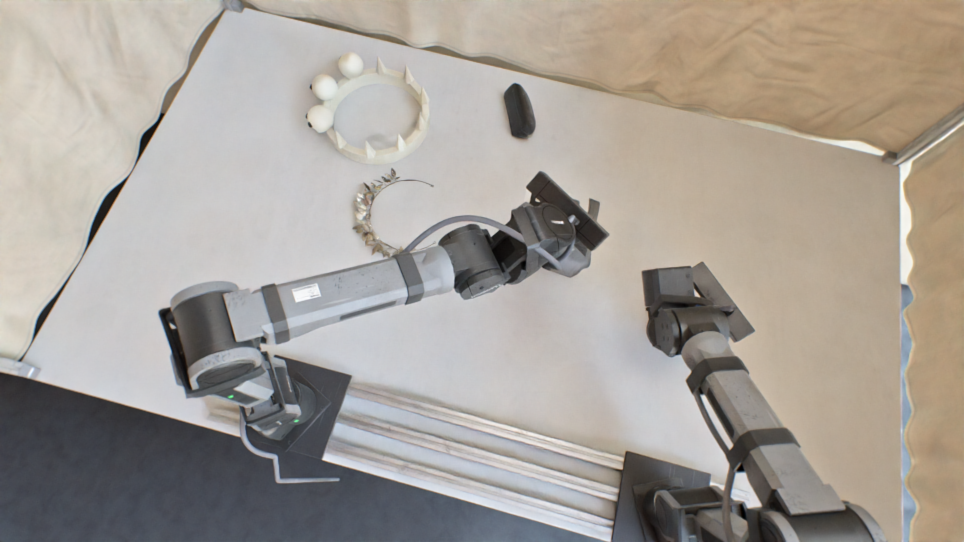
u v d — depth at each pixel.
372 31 1.196
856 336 0.990
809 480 0.488
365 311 0.571
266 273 0.999
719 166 1.108
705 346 0.633
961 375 0.853
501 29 1.108
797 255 1.043
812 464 0.910
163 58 1.089
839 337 0.989
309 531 1.515
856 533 0.449
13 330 0.908
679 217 1.065
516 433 0.897
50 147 0.907
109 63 0.965
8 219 0.848
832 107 1.056
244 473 1.562
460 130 1.120
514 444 0.907
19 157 0.858
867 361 0.975
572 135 1.124
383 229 1.037
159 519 1.515
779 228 1.063
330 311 0.541
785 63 0.991
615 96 1.162
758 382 0.956
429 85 1.157
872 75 0.969
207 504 1.531
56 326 0.954
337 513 1.533
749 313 1.000
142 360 0.938
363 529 1.520
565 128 1.129
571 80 1.310
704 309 0.678
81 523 1.507
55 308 0.965
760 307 1.004
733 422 0.552
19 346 0.923
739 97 1.085
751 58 1.001
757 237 1.054
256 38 1.187
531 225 0.610
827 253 1.047
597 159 1.106
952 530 0.805
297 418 0.838
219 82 1.144
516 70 1.324
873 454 0.919
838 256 1.045
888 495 0.897
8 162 0.840
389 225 1.040
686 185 1.090
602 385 0.946
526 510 0.872
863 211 1.081
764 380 0.957
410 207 1.055
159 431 1.595
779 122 1.139
